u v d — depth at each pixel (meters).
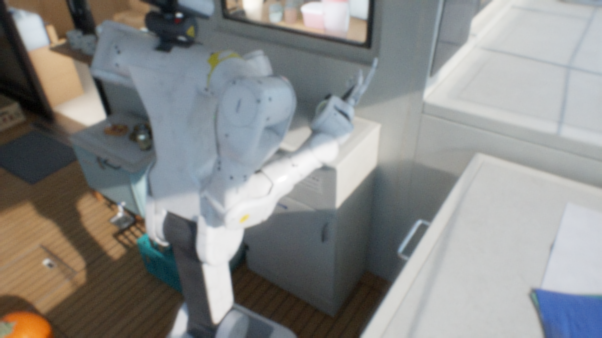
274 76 0.904
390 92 1.668
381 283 2.242
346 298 2.169
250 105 0.790
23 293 2.277
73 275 2.362
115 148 2.504
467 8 1.673
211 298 1.233
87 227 2.661
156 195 1.100
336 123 1.121
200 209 1.037
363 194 1.873
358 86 1.249
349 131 1.129
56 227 2.671
